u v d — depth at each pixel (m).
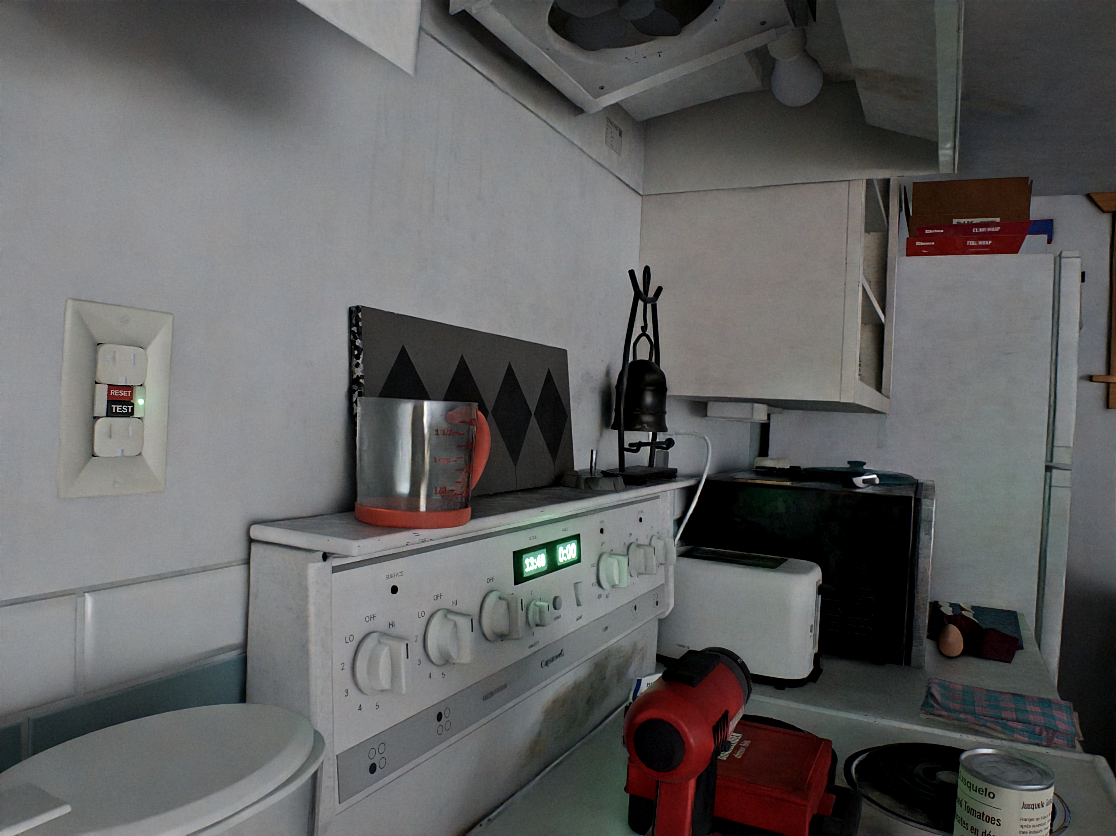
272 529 0.528
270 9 0.548
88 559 0.448
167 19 0.475
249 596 0.534
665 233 1.200
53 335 0.424
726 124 1.150
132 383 0.462
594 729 0.962
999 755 0.680
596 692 0.979
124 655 0.459
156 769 0.328
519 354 0.868
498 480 0.807
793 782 0.687
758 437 2.063
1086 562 2.779
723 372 1.155
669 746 0.450
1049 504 1.745
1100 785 0.851
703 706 0.471
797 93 0.876
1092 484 2.776
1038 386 1.755
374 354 0.645
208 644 0.515
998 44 1.755
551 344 0.968
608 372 1.134
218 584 0.521
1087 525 2.780
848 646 1.278
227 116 0.521
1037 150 2.404
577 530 0.903
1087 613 2.772
